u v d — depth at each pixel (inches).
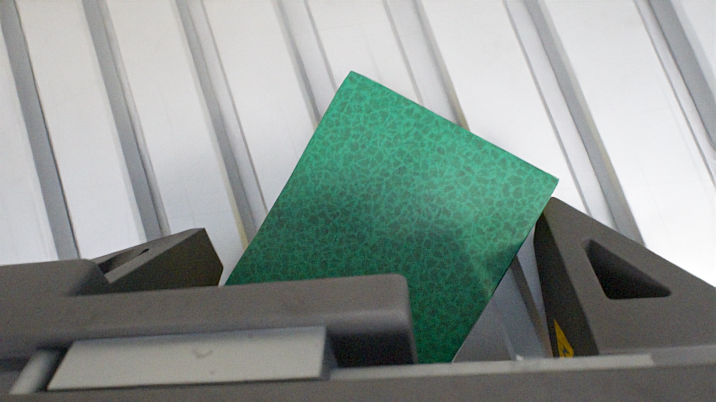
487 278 4.42
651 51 5.20
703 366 2.17
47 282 3.29
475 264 4.45
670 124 5.11
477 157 4.51
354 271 4.62
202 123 6.03
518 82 5.41
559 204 4.63
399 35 6.18
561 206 4.60
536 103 5.36
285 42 5.94
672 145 5.09
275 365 2.64
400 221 4.58
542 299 5.19
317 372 2.56
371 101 4.73
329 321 2.75
